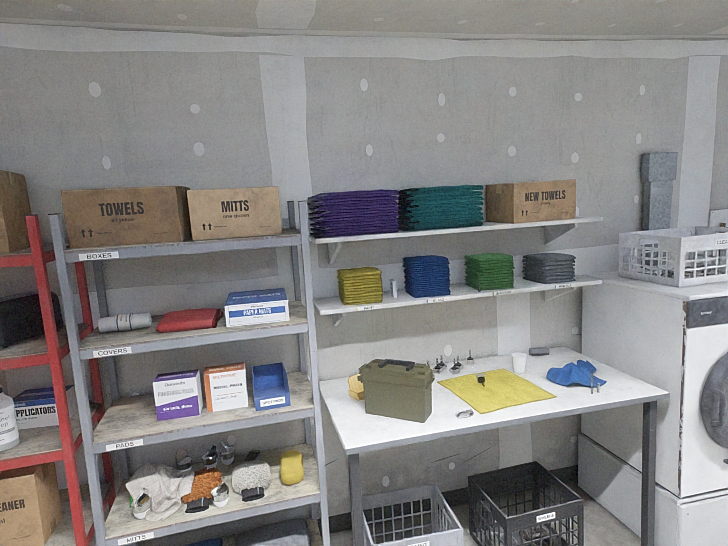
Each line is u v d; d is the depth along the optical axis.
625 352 2.550
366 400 2.144
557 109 2.693
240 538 2.342
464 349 2.761
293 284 2.467
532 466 2.686
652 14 2.352
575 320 2.916
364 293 2.296
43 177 2.135
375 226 2.246
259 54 2.278
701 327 2.209
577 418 3.018
